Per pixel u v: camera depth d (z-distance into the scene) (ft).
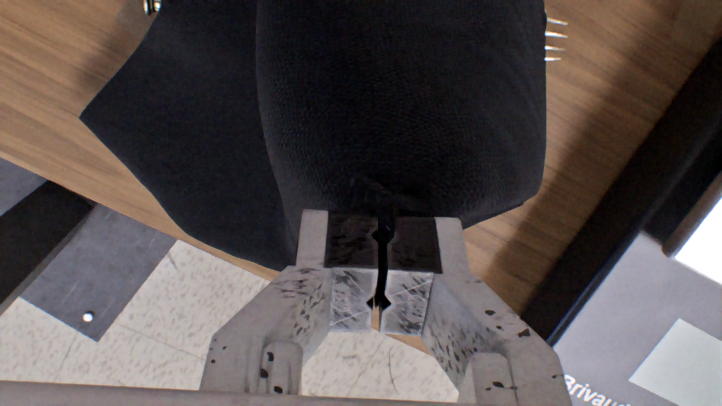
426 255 0.356
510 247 1.049
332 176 0.446
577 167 1.007
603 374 0.984
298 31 0.543
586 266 0.956
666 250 0.863
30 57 0.888
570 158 1.001
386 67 0.511
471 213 0.459
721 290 0.946
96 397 0.240
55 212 3.653
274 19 0.565
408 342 1.099
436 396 4.752
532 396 0.281
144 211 0.980
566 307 0.954
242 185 0.920
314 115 0.488
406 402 0.251
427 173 0.422
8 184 3.901
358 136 0.451
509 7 0.678
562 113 0.974
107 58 0.896
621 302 0.940
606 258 0.924
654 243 0.909
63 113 0.919
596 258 0.943
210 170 0.915
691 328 0.965
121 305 4.248
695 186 0.882
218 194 0.921
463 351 0.338
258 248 0.931
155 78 0.868
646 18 0.932
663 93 0.975
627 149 1.003
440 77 0.532
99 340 4.334
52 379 4.458
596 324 0.951
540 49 0.755
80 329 4.289
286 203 0.580
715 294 0.948
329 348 4.535
